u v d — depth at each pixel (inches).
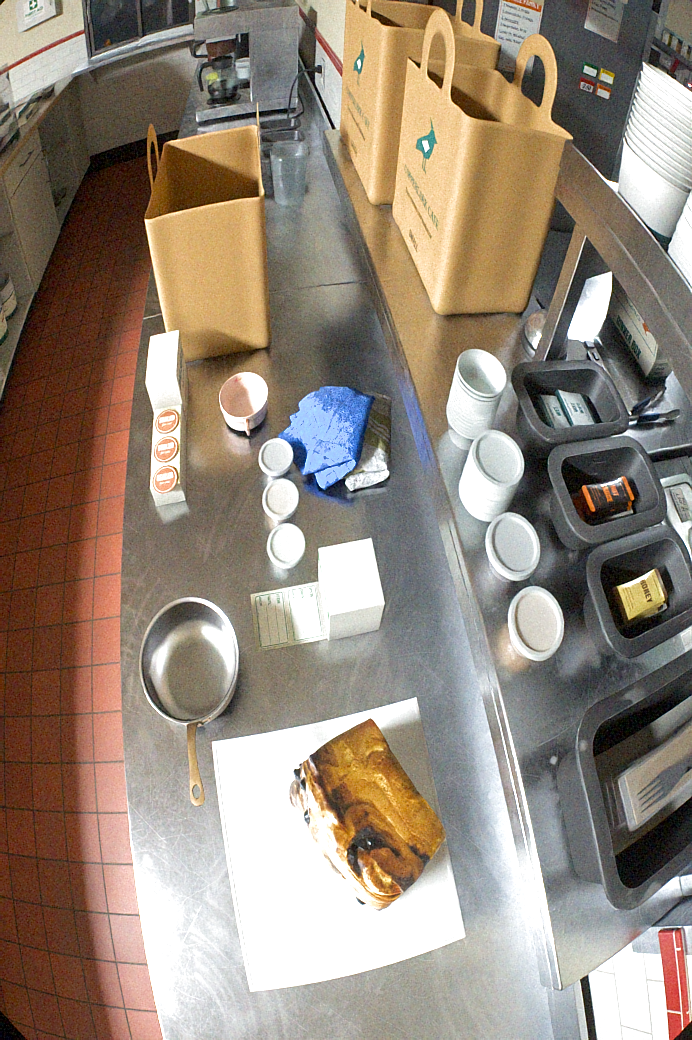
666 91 10.75
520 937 21.57
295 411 37.98
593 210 15.25
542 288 48.83
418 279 29.62
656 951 12.40
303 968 20.62
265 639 29.52
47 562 68.36
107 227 114.53
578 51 37.72
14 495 73.52
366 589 27.89
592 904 13.93
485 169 21.30
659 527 19.03
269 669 28.76
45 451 78.33
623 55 37.30
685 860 11.13
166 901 21.62
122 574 30.75
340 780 22.41
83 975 40.68
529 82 41.09
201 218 30.92
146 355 40.30
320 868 23.49
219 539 32.53
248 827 24.26
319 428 35.52
